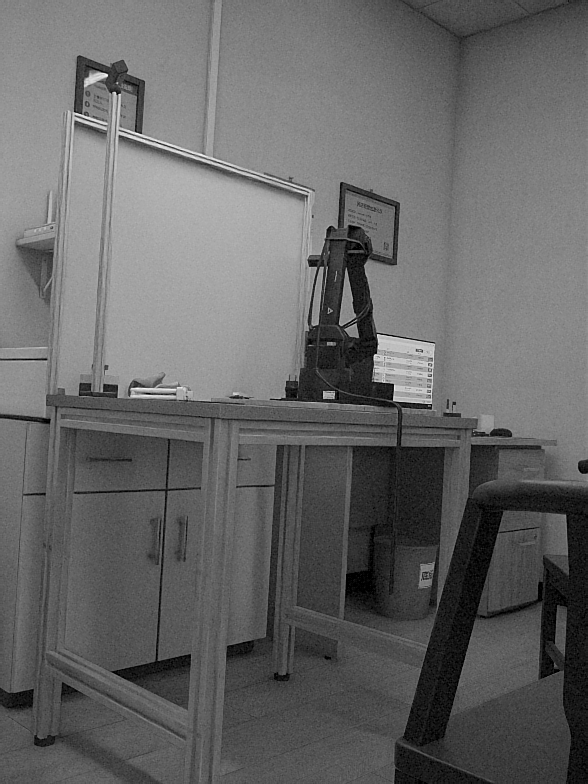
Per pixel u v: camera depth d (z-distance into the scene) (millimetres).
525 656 2849
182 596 2459
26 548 2093
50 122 2600
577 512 792
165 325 2179
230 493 1507
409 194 3962
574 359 3704
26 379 2200
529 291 3881
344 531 2665
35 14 2554
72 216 1978
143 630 2360
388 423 1814
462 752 928
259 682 2426
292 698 2307
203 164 2253
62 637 1923
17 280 2533
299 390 1934
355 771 1860
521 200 3938
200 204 2252
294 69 3378
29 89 2546
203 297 2267
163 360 2177
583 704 795
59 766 1802
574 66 3782
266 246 2430
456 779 886
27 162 2547
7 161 2501
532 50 3940
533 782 861
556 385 3759
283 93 3336
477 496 963
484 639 3040
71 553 2186
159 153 2152
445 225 4187
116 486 2282
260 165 3254
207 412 1499
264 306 2430
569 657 807
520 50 3986
